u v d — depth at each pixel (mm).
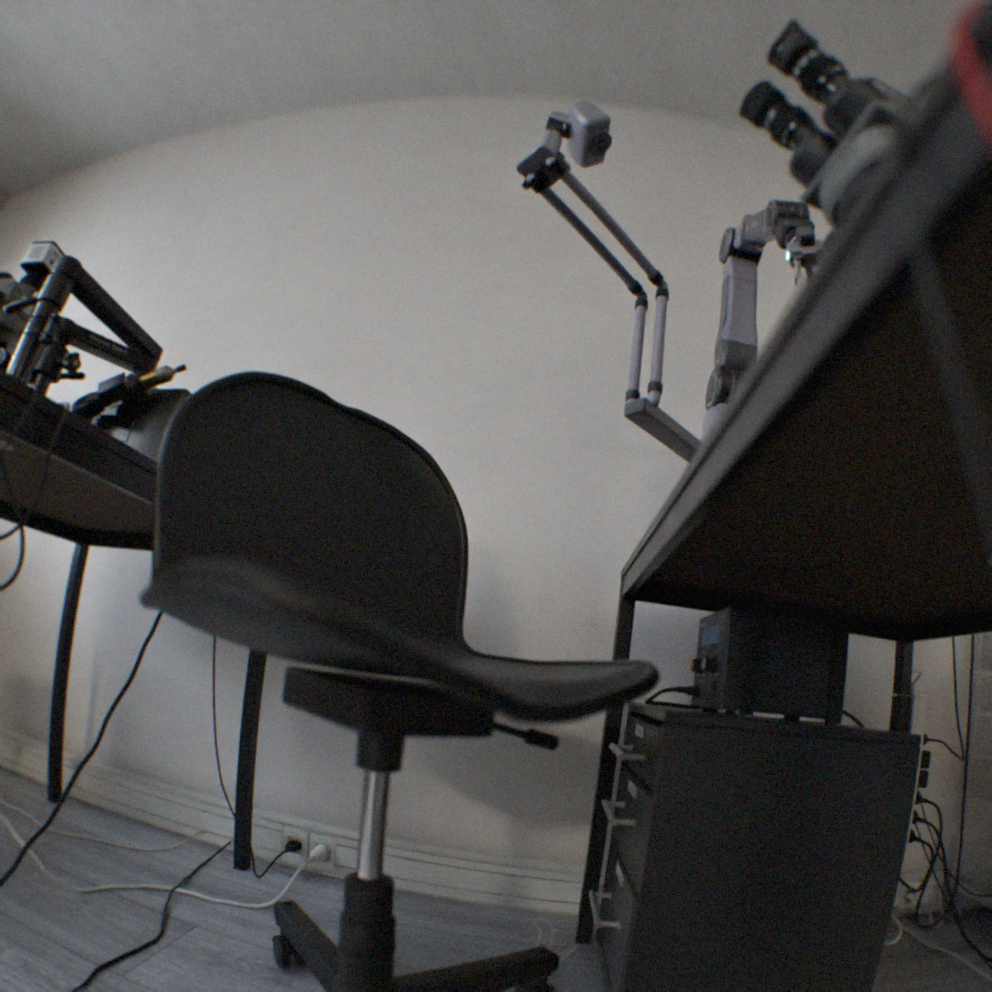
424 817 1068
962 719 1140
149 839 912
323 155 1202
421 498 788
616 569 1127
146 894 695
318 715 435
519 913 999
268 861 996
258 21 828
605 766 922
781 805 615
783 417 278
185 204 1171
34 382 510
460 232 1186
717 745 618
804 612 973
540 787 1084
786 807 615
